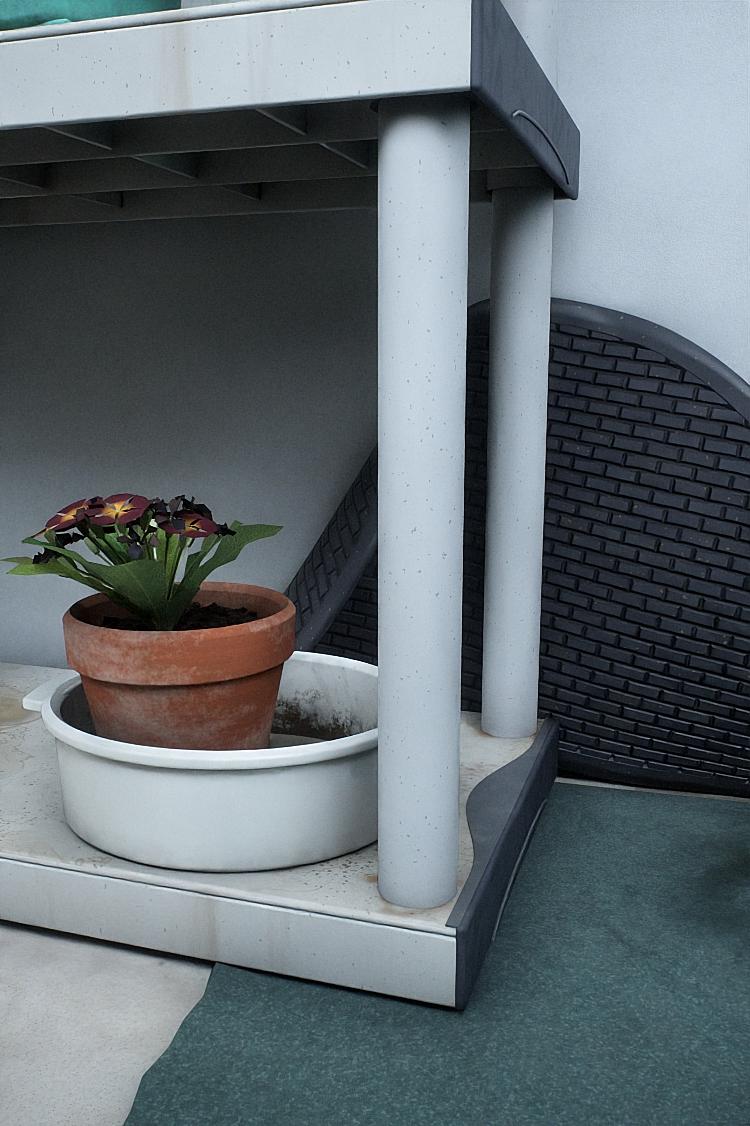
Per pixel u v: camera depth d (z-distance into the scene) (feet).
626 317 2.498
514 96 1.624
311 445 2.826
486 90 1.441
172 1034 1.689
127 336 2.921
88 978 1.842
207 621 2.022
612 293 2.528
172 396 2.917
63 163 2.389
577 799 2.565
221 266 2.801
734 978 1.813
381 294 1.573
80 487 3.059
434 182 1.501
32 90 1.621
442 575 1.624
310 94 1.487
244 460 2.892
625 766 2.637
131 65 1.562
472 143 2.099
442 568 1.622
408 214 1.513
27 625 3.207
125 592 1.813
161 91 1.555
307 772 1.826
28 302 2.990
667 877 2.174
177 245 2.826
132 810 1.850
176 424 2.930
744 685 2.428
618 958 1.878
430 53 1.425
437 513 1.601
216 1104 1.507
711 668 2.445
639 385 2.465
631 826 2.415
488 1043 1.641
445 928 1.680
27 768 2.329
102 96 1.586
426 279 1.527
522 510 2.402
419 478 1.586
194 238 2.808
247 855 1.835
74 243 2.913
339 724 2.353
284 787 1.818
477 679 2.718
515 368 2.338
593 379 2.533
